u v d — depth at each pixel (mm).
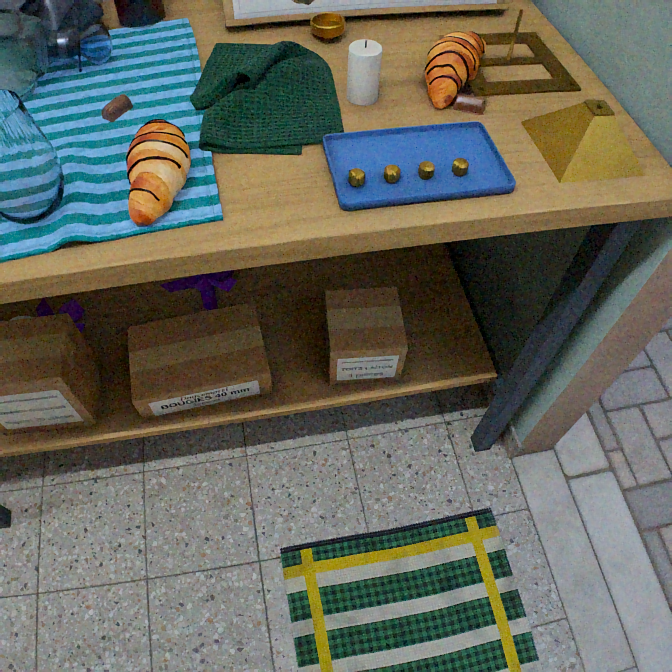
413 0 818
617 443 1367
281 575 1181
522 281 1150
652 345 1531
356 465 1324
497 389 1176
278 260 584
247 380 1067
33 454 1317
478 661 1086
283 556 1199
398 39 793
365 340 1057
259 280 1299
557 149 633
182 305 1256
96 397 1099
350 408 1408
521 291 1162
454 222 585
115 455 1323
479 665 1081
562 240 972
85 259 545
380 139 650
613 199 609
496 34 804
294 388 1144
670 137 670
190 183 603
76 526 1224
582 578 1181
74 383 986
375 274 1315
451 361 1186
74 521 1230
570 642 1107
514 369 1060
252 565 1191
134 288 1281
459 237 607
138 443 1342
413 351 1199
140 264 548
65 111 679
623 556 1207
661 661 1080
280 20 791
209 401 1097
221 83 660
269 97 673
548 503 1277
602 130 610
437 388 1161
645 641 1105
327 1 799
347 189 601
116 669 1063
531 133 668
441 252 1358
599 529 1243
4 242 553
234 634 1111
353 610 1140
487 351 1202
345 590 1162
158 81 717
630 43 707
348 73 673
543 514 1262
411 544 1218
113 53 760
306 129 658
